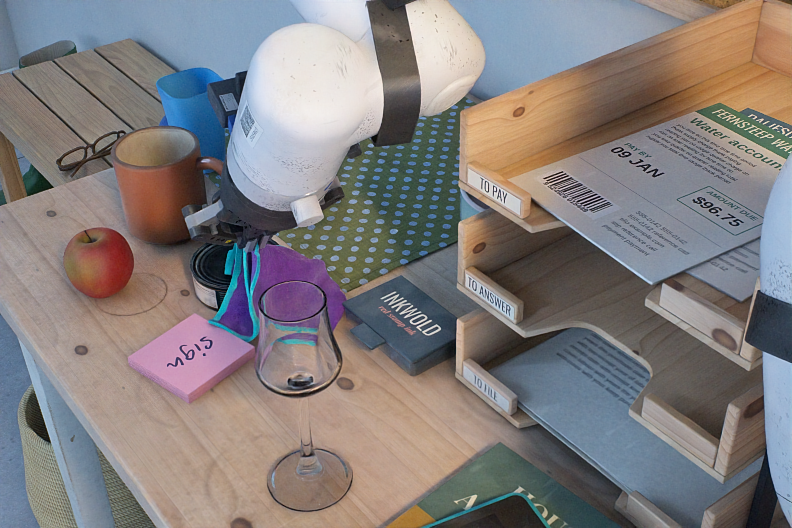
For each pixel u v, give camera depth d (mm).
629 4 1049
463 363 845
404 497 766
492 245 799
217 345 895
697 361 727
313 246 1027
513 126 749
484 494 746
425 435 817
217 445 813
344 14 630
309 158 626
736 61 884
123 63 2064
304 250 1022
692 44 835
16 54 2963
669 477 755
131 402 855
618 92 805
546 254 834
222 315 932
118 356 902
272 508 760
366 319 902
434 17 627
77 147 1713
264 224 737
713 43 852
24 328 936
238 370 883
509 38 1217
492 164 755
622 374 845
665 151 770
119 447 814
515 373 849
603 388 832
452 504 739
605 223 695
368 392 858
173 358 882
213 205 771
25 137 1827
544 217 711
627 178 741
